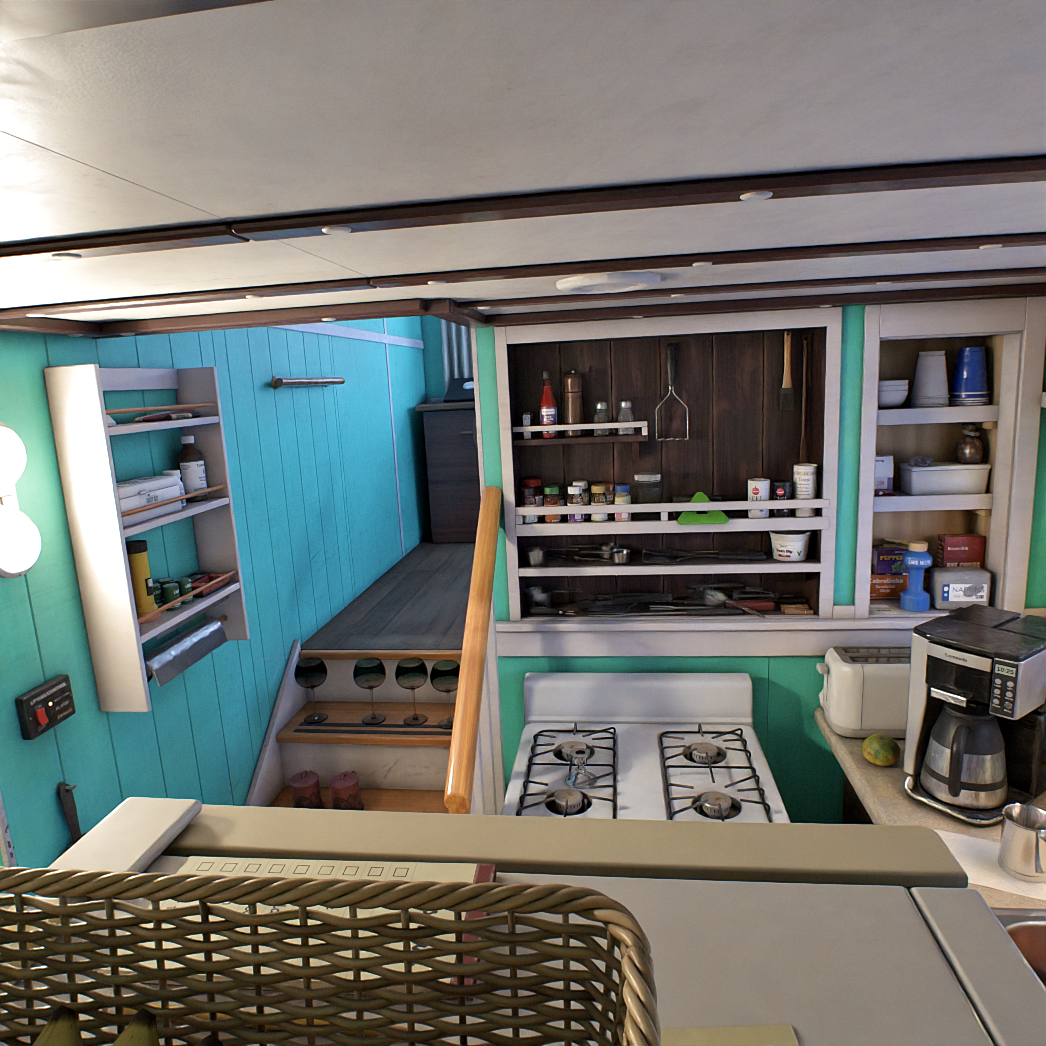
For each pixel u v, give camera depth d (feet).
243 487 7.244
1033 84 1.464
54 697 4.628
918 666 5.059
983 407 6.086
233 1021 1.037
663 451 6.730
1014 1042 1.089
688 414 6.636
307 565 8.701
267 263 3.115
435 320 14.085
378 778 7.627
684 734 6.200
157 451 5.880
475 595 5.815
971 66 1.366
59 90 1.268
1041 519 5.968
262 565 7.595
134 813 1.783
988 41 1.257
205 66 1.217
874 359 5.864
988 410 6.086
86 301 3.884
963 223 2.960
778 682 6.533
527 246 3.055
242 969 1.288
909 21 1.175
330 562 9.402
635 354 6.590
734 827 1.682
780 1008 1.182
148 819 1.754
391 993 1.006
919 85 1.455
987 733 4.730
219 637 6.191
